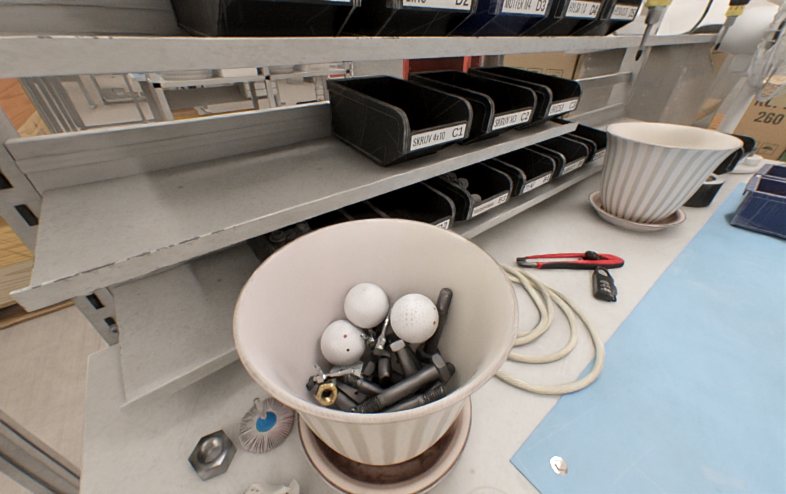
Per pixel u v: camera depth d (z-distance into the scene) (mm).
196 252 233
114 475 268
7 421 540
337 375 263
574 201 711
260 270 233
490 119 387
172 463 275
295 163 369
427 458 265
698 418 304
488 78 476
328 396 268
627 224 589
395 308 267
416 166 382
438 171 368
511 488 258
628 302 439
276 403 313
